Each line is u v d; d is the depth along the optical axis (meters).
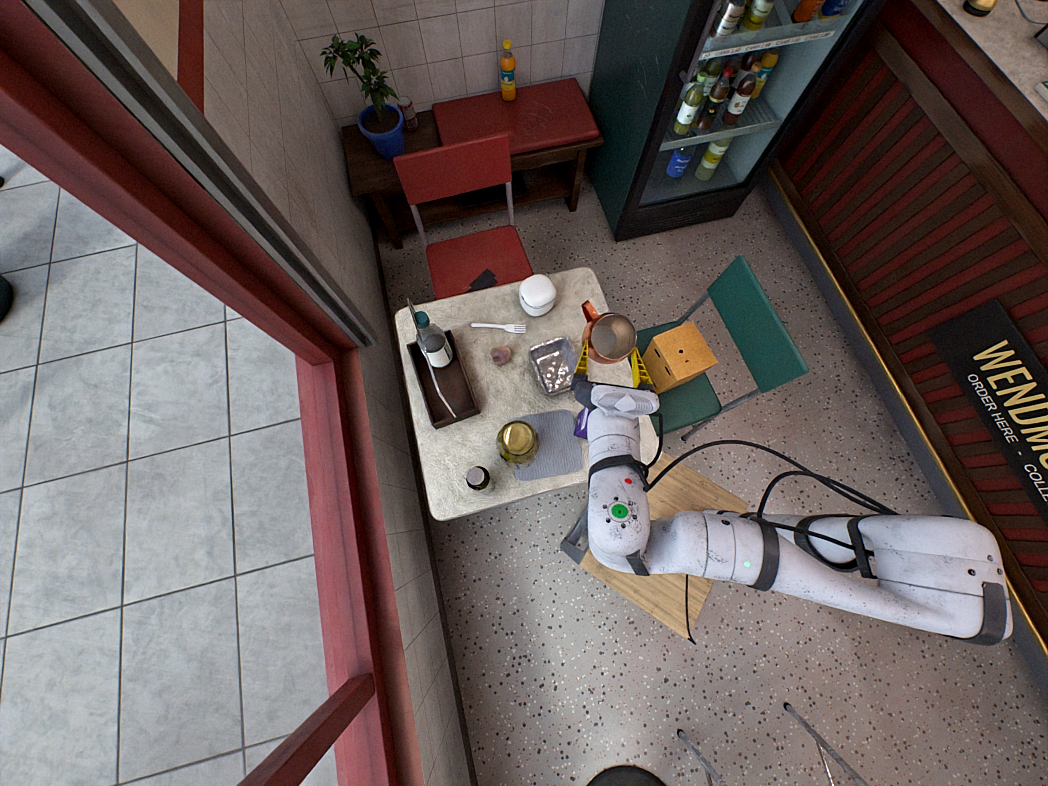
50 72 0.465
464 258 1.460
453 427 0.999
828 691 1.450
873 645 1.496
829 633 1.509
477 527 1.627
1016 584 1.418
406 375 1.041
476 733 1.411
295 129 1.195
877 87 1.466
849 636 1.506
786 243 2.061
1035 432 1.259
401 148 1.632
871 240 1.632
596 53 1.735
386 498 1.182
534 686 1.455
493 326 1.076
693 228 2.089
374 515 1.116
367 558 1.081
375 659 0.972
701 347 1.142
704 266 2.016
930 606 0.349
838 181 1.714
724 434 1.748
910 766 1.380
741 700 1.442
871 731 1.412
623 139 1.673
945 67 1.267
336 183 1.521
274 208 0.763
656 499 1.084
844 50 1.309
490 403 1.018
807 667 1.474
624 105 1.593
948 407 1.503
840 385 1.820
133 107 0.520
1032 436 1.269
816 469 1.702
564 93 1.734
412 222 1.938
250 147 0.863
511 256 1.463
